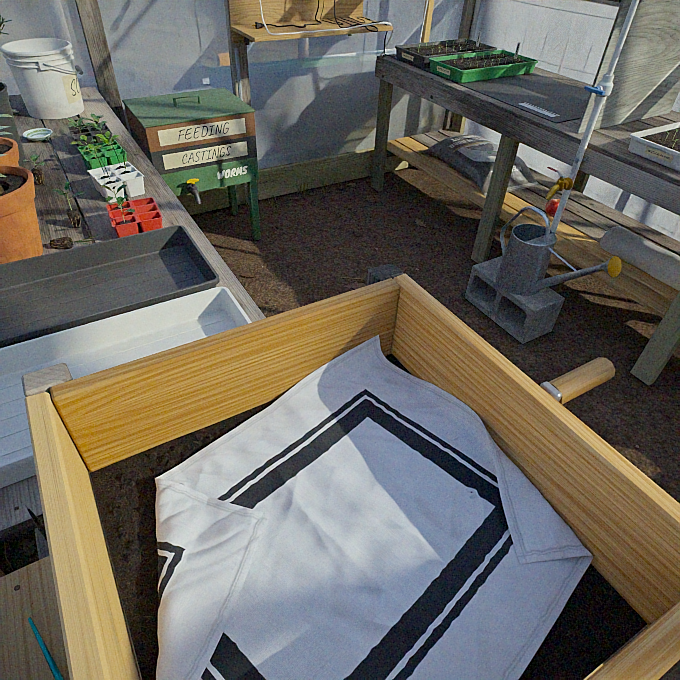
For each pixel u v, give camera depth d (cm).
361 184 348.0
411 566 40.3
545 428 41.4
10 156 132.5
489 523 43.2
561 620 37.9
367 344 56.1
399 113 356.7
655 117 223.3
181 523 41.5
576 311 247.5
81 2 220.6
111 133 172.6
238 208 316.2
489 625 37.1
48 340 94.1
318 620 37.2
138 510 43.7
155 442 48.5
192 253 122.8
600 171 196.3
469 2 316.0
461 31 326.8
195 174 245.0
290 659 35.1
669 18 190.7
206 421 50.4
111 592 36.0
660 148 179.5
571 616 38.3
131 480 45.6
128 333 101.6
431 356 52.7
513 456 46.2
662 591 36.4
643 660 27.4
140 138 237.8
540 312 217.8
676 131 188.5
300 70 302.6
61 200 147.2
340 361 55.2
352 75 321.4
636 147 187.5
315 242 288.6
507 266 219.6
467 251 286.3
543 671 35.5
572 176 203.0
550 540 41.6
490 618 37.5
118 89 255.2
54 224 136.8
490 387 45.9
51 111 194.8
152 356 43.8
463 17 321.9
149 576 39.4
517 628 37.0
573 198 273.2
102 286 115.6
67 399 40.5
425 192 341.9
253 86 294.2
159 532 40.9
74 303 110.6
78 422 42.4
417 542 41.8
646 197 184.2
